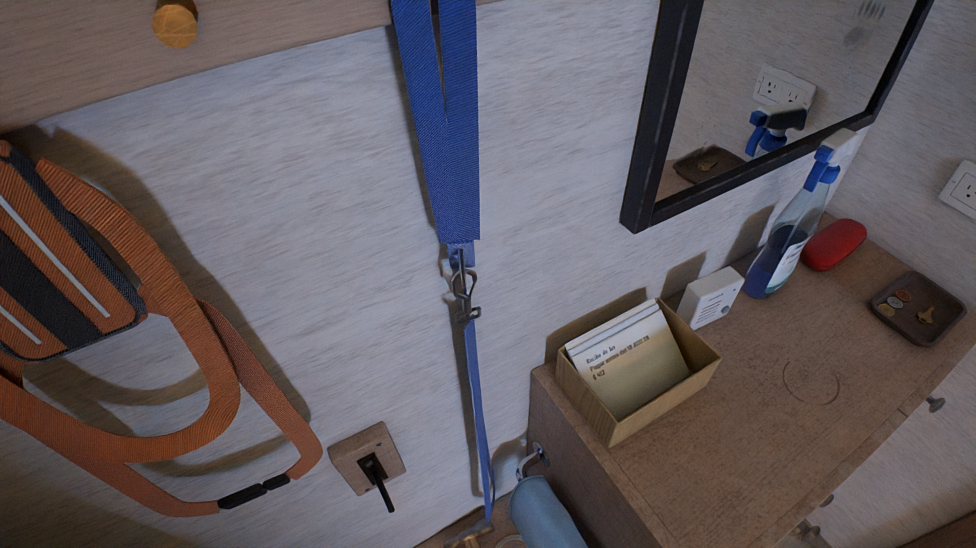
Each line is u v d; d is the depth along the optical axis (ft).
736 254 2.522
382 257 1.258
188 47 0.695
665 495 1.720
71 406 1.050
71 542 1.345
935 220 2.272
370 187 1.101
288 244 1.086
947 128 2.066
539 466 2.680
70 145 0.737
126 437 0.982
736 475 1.754
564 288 1.827
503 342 1.856
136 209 0.861
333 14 0.772
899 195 2.398
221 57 0.728
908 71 2.126
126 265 0.917
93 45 0.628
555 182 1.412
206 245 0.982
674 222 1.937
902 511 3.030
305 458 1.417
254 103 0.853
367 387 1.597
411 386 1.729
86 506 1.281
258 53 0.753
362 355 1.476
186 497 1.489
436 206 1.124
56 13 0.582
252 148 0.905
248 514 1.744
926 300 2.278
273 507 1.800
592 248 1.746
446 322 1.585
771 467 1.765
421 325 1.528
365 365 1.516
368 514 2.286
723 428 1.892
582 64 1.177
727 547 1.578
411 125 1.050
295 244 1.095
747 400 1.973
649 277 2.145
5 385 0.759
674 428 1.905
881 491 3.149
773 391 1.994
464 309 1.389
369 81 0.938
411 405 1.816
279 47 0.763
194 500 1.521
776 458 1.788
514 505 2.443
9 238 0.642
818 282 2.419
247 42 0.734
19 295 0.696
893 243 2.523
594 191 1.534
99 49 0.635
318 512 2.013
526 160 1.295
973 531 2.517
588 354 1.936
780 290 2.393
